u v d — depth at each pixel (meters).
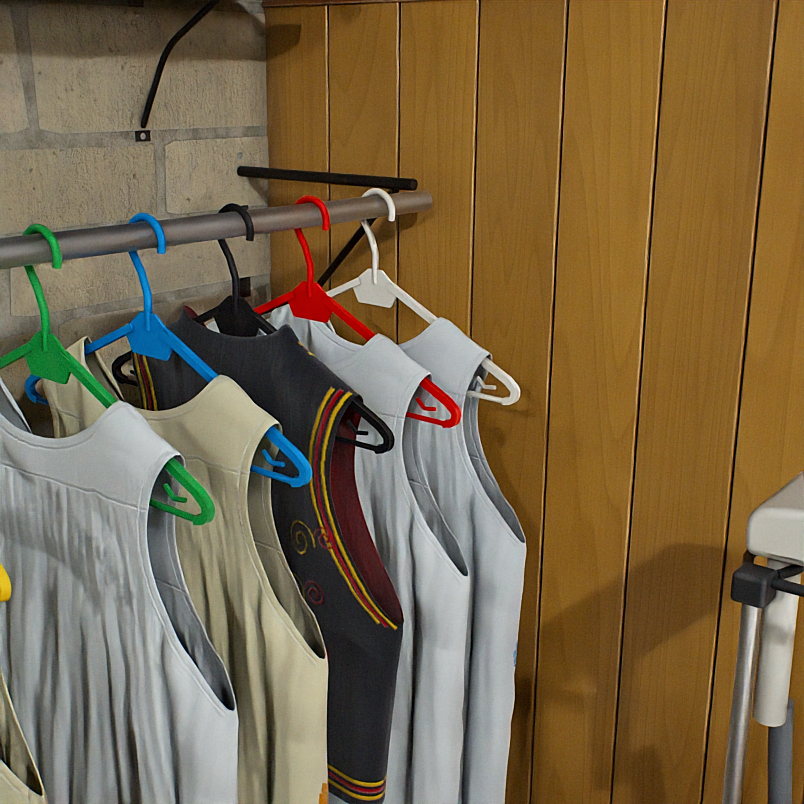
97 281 1.359
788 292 1.142
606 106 1.222
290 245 1.556
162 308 1.447
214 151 1.468
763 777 1.277
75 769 1.053
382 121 1.413
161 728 0.955
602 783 1.420
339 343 1.339
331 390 1.071
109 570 0.958
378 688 1.112
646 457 1.282
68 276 1.325
